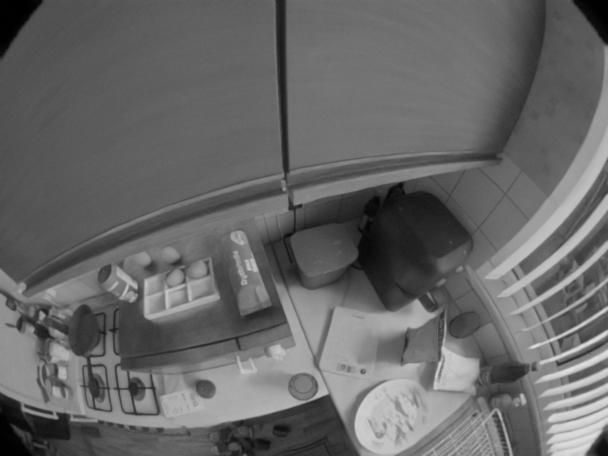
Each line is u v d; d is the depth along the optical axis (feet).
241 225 1.720
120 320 1.076
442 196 1.984
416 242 1.467
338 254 1.863
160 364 0.951
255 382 1.595
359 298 2.195
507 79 0.499
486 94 0.577
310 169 0.651
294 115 0.485
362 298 2.195
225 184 0.575
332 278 2.111
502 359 1.296
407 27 0.319
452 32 0.321
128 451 1.569
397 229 1.586
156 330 1.094
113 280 0.961
